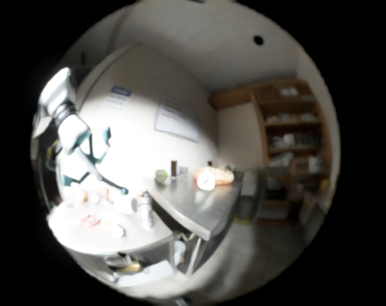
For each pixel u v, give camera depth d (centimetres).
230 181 44.3
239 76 97.0
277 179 72.7
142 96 57.7
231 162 152.0
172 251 14.3
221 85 139.1
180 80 94.8
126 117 49.4
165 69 73.8
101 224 8.5
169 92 80.6
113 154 42.6
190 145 103.5
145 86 58.3
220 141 176.7
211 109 162.7
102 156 9.9
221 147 173.5
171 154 81.7
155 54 57.4
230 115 159.9
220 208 19.4
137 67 46.4
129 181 49.9
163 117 74.4
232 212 109.5
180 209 19.8
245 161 129.6
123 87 42.5
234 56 55.9
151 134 66.5
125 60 32.8
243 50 35.4
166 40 40.4
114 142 43.3
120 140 46.9
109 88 33.0
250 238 36.9
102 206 17.1
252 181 90.4
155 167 68.1
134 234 12.4
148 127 64.3
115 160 43.5
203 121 131.2
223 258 23.5
